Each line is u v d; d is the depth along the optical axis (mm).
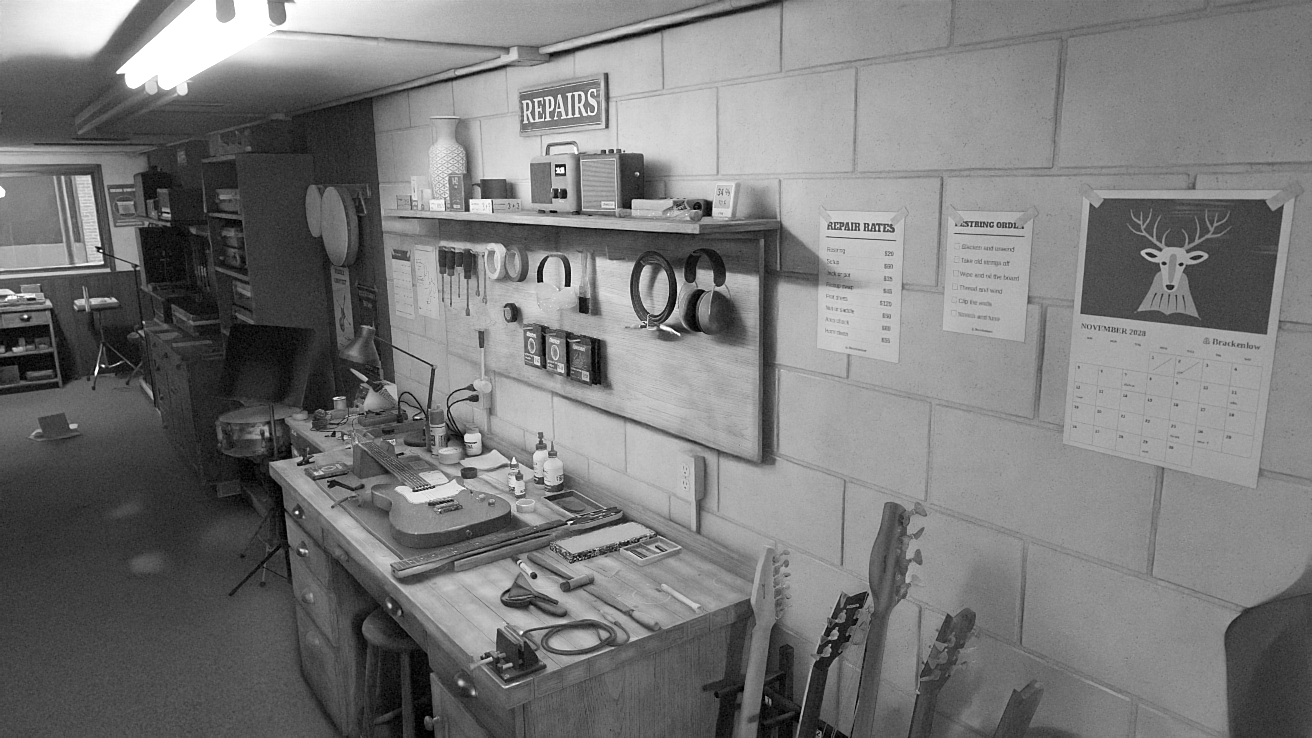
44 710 3252
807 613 2017
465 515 2442
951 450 1639
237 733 3095
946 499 1664
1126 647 1422
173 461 6179
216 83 3153
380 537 2421
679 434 2260
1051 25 1378
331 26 2057
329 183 4363
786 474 2007
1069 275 1412
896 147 1643
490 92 2889
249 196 4369
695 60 2060
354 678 2899
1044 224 1433
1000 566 1590
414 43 2272
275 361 3894
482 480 2882
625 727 1917
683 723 2016
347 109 4006
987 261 1523
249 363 3951
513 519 2533
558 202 2378
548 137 2636
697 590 2085
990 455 1574
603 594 2059
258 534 4858
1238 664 1287
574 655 1810
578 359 2504
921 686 1569
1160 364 1317
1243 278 1213
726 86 1989
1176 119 1254
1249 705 1280
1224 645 1301
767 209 1937
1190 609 1333
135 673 3489
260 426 4119
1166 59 1254
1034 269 1458
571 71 2487
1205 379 1270
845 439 1848
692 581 2133
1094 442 1415
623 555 2274
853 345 1792
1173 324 1294
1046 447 1485
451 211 2807
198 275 7559
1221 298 1239
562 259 2523
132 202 9026
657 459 2412
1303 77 1128
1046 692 1550
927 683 1555
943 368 1627
